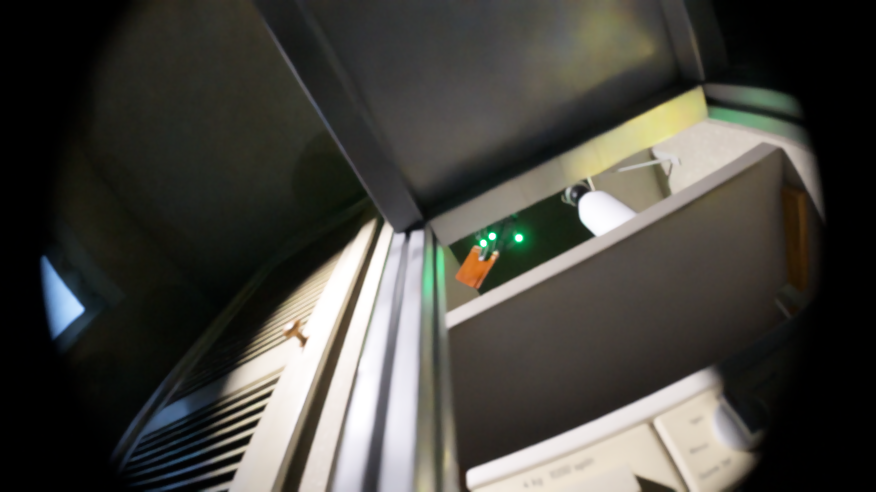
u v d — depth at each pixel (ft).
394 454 0.443
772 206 1.290
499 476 1.044
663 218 1.318
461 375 1.659
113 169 6.126
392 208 1.164
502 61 1.084
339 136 1.063
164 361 5.829
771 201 1.280
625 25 1.028
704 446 0.765
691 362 1.654
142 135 5.871
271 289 4.144
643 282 1.441
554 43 1.059
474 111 1.151
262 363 2.316
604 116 1.154
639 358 1.630
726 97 0.907
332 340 1.941
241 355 2.733
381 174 1.115
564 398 1.738
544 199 6.471
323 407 1.545
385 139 1.189
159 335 5.985
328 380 1.714
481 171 1.237
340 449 1.306
